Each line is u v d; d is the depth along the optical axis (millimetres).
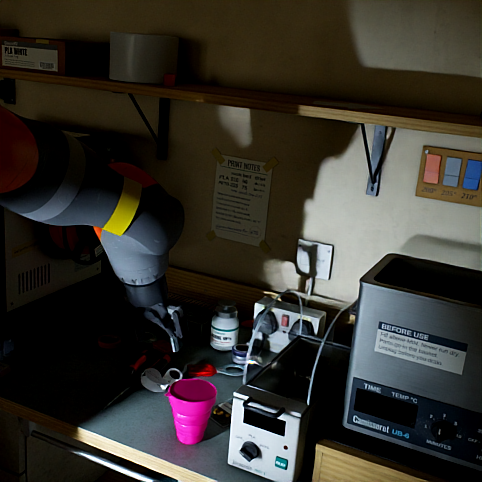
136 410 1247
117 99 1735
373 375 1036
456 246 1432
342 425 1110
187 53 1614
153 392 1313
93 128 1791
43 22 1785
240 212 1645
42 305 1489
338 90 1470
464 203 1395
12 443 1304
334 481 1063
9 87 1884
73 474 1480
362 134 1336
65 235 1394
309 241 1572
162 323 1217
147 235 1041
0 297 1368
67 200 937
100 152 1546
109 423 1199
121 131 1752
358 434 1086
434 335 977
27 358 1407
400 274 1150
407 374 1010
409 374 1009
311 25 1463
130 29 1670
